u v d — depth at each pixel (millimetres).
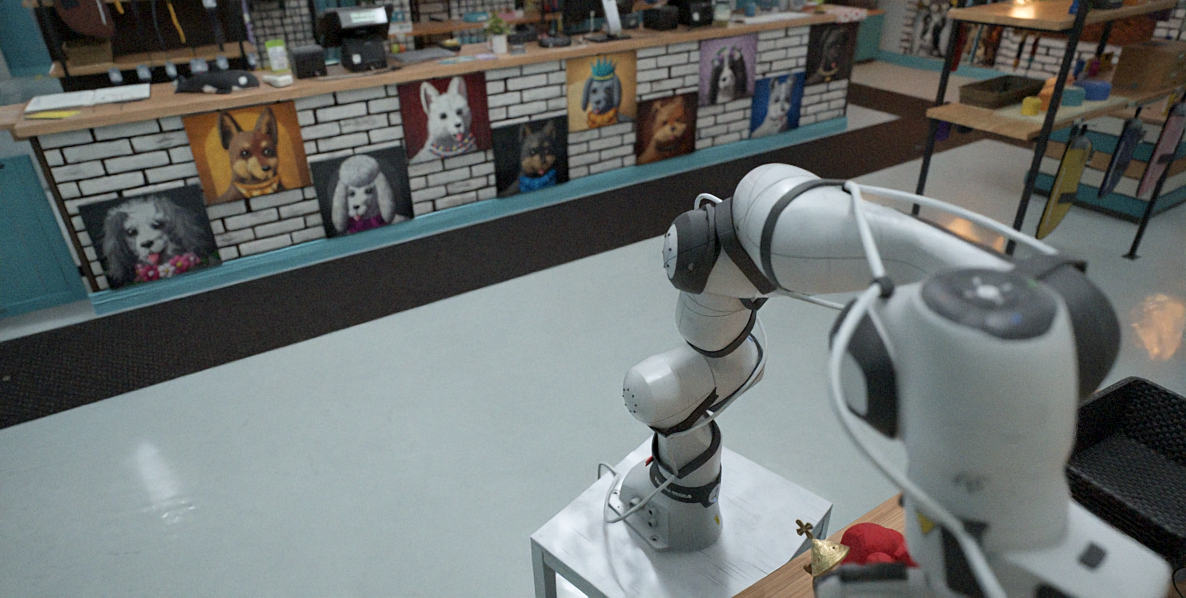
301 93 3380
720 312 968
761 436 2453
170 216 3304
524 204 4326
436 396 2710
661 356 1093
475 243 3934
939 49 7419
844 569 448
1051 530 377
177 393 2766
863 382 443
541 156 4246
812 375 2759
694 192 4533
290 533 2120
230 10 4423
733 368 1072
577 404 2643
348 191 3709
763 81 4954
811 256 642
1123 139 2862
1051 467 366
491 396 2701
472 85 3834
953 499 389
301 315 3280
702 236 806
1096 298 438
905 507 436
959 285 386
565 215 4254
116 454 2455
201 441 2506
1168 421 1208
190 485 2311
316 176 3589
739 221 736
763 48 4861
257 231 3566
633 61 4317
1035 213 4092
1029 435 356
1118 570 369
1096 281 3353
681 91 4636
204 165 3293
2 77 8451
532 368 2858
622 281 3496
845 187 681
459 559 2020
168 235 3333
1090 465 1207
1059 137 4131
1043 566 371
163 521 2174
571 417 2577
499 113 4014
